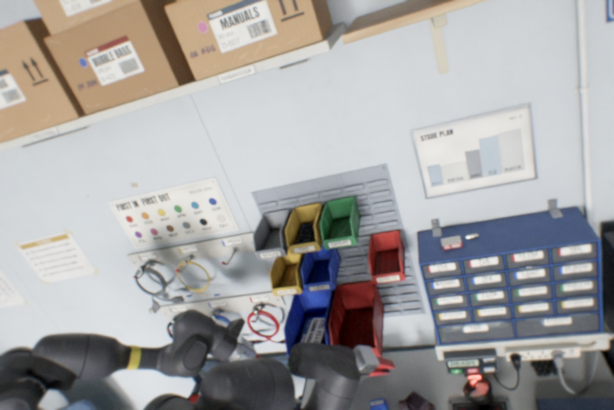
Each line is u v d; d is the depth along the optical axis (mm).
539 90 1109
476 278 1220
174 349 1162
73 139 1460
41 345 992
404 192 1325
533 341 1284
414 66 1137
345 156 1302
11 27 990
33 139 1117
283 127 1294
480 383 1342
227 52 926
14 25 987
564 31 1033
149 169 1462
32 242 1747
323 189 1370
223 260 1603
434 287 1263
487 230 1269
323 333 1469
